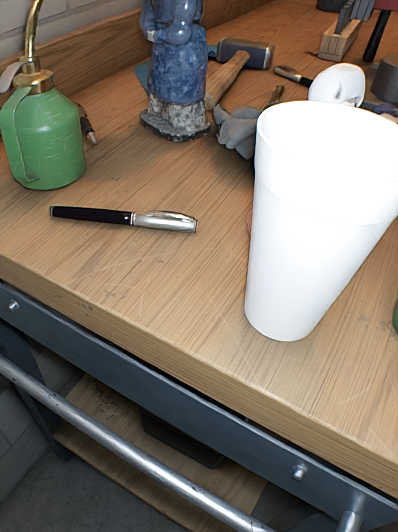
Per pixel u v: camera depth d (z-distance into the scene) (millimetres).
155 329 288
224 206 373
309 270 207
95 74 587
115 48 593
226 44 611
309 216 179
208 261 328
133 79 601
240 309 294
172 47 385
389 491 236
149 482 856
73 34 511
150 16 387
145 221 350
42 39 497
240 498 817
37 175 391
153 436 916
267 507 991
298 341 273
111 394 1002
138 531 981
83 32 522
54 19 495
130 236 353
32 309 384
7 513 1026
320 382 251
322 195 166
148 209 376
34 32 319
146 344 302
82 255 341
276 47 704
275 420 264
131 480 862
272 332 269
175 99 423
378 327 275
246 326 284
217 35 766
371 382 248
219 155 433
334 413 237
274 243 210
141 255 337
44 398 362
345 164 221
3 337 621
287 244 202
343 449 237
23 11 450
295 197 177
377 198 157
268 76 596
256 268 242
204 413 313
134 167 425
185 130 450
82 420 345
